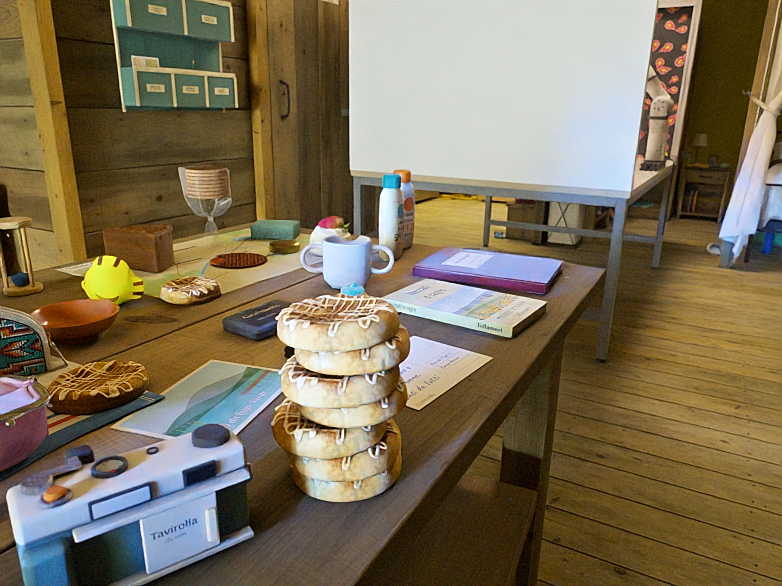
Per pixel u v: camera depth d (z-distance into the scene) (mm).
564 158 2355
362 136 2791
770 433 1977
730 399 2209
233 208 2519
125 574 324
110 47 1911
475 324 724
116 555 318
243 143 2510
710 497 1639
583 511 1573
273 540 366
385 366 385
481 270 930
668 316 3105
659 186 6311
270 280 915
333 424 386
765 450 1875
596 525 1520
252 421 504
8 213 2062
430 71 2541
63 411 505
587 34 2200
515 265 964
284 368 398
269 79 2521
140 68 1873
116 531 315
